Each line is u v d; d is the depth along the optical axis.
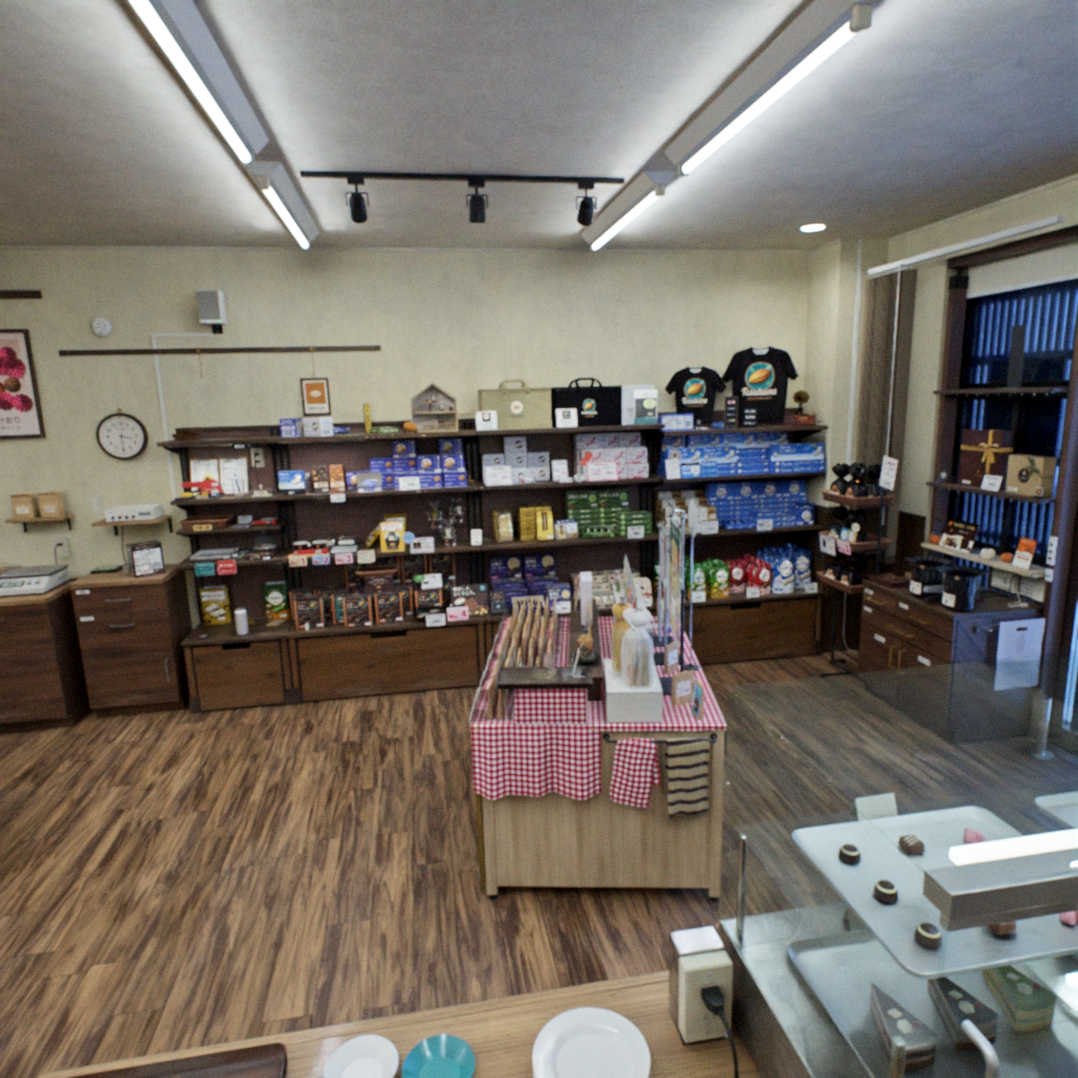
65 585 4.307
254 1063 0.996
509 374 4.725
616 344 4.807
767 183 3.310
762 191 3.439
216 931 2.552
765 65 2.057
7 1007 2.251
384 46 1.937
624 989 1.134
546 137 2.647
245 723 4.222
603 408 4.534
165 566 4.515
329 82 2.144
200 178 3.005
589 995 1.125
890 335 4.323
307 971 2.360
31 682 4.104
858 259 4.592
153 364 4.351
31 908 2.697
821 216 3.966
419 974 2.334
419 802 3.337
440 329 4.597
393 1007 2.210
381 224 3.866
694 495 5.018
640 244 4.565
